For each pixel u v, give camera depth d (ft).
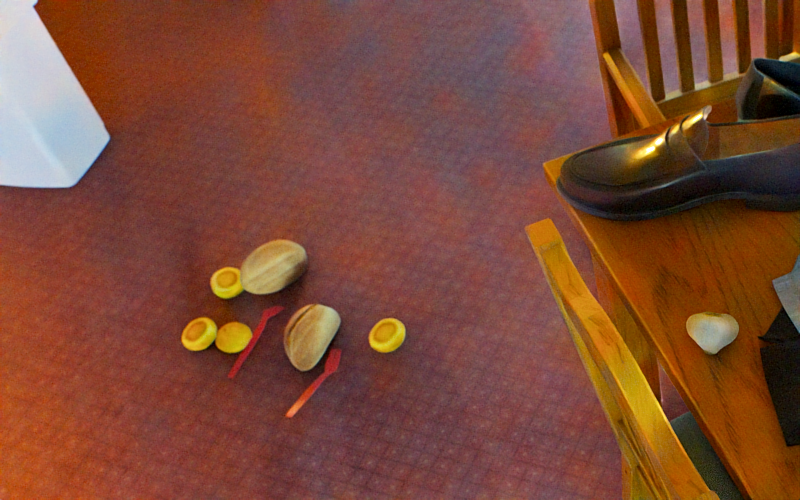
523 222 6.583
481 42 7.862
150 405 5.745
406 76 7.613
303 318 5.777
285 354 5.953
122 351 6.001
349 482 5.404
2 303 6.279
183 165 7.057
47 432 5.642
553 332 6.010
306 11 8.246
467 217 6.626
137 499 5.357
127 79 7.754
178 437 5.603
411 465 5.464
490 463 5.463
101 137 7.173
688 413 3.856
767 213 3.138
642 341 3.970
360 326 6.072
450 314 6.114
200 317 6.153
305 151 7.100
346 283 6.292
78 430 5.646
